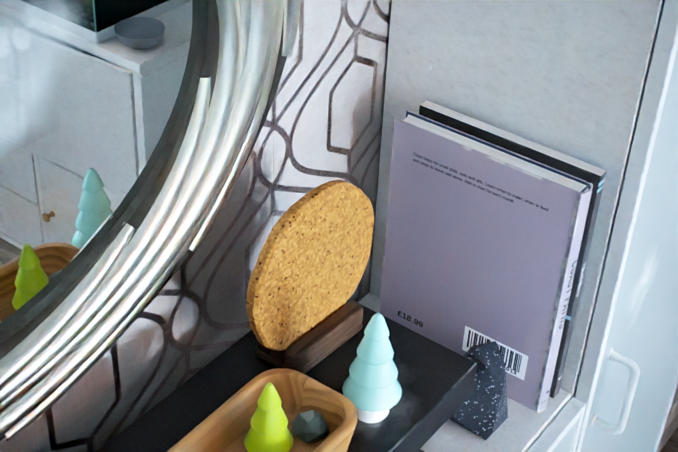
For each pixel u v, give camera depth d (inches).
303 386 39.55
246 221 44.47
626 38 41.12
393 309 52.00
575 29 42.22
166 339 43.07
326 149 47.37
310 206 39.30
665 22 39.99
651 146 42.80
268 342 40.81
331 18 43.86
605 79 42.41
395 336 44.29
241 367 42.46
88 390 40.27
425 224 48.35
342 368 42.67
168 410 40.48
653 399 62.99
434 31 46.17
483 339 49.38
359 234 42.80
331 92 45.95
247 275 46.08
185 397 41.04
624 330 51.04
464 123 46.17
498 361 46.71
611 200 44.71
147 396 43.50
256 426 36.87
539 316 46.82
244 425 39.12
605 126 43.34
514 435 48.26
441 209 47.40
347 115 47.71
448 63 46.48
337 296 43.43
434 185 47.03
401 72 48.19
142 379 42.78
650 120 42.12
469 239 47.22
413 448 41.12
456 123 46.42
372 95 48.79
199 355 45.43
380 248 53.87
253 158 43.17
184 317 43.50
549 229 44.44
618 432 51.83
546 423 48.98
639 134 42.67
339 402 38.80
